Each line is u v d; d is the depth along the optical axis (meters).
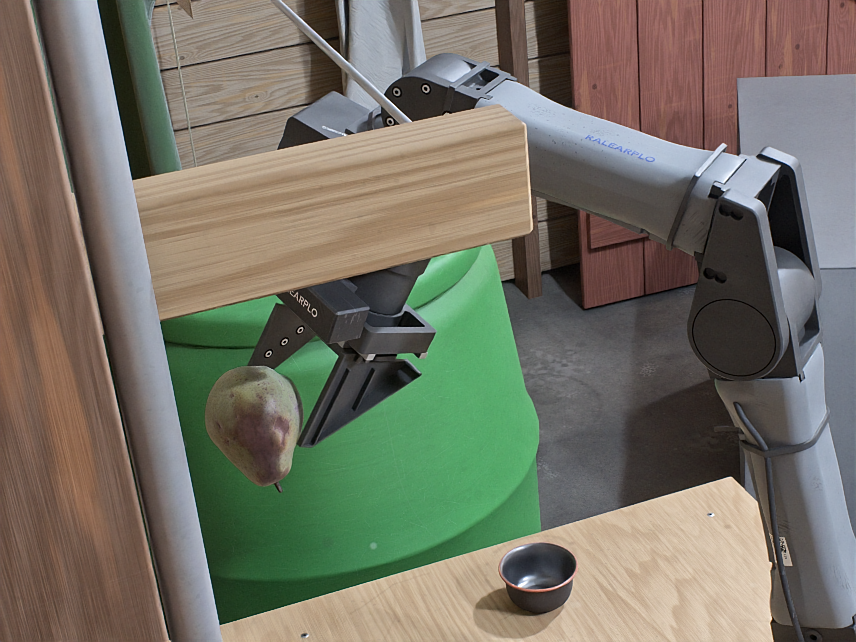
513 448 1.572
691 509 1.436
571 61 3.354
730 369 0.948
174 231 0.495
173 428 0.497
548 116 0.974
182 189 0.495
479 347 1.501
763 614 1.292
